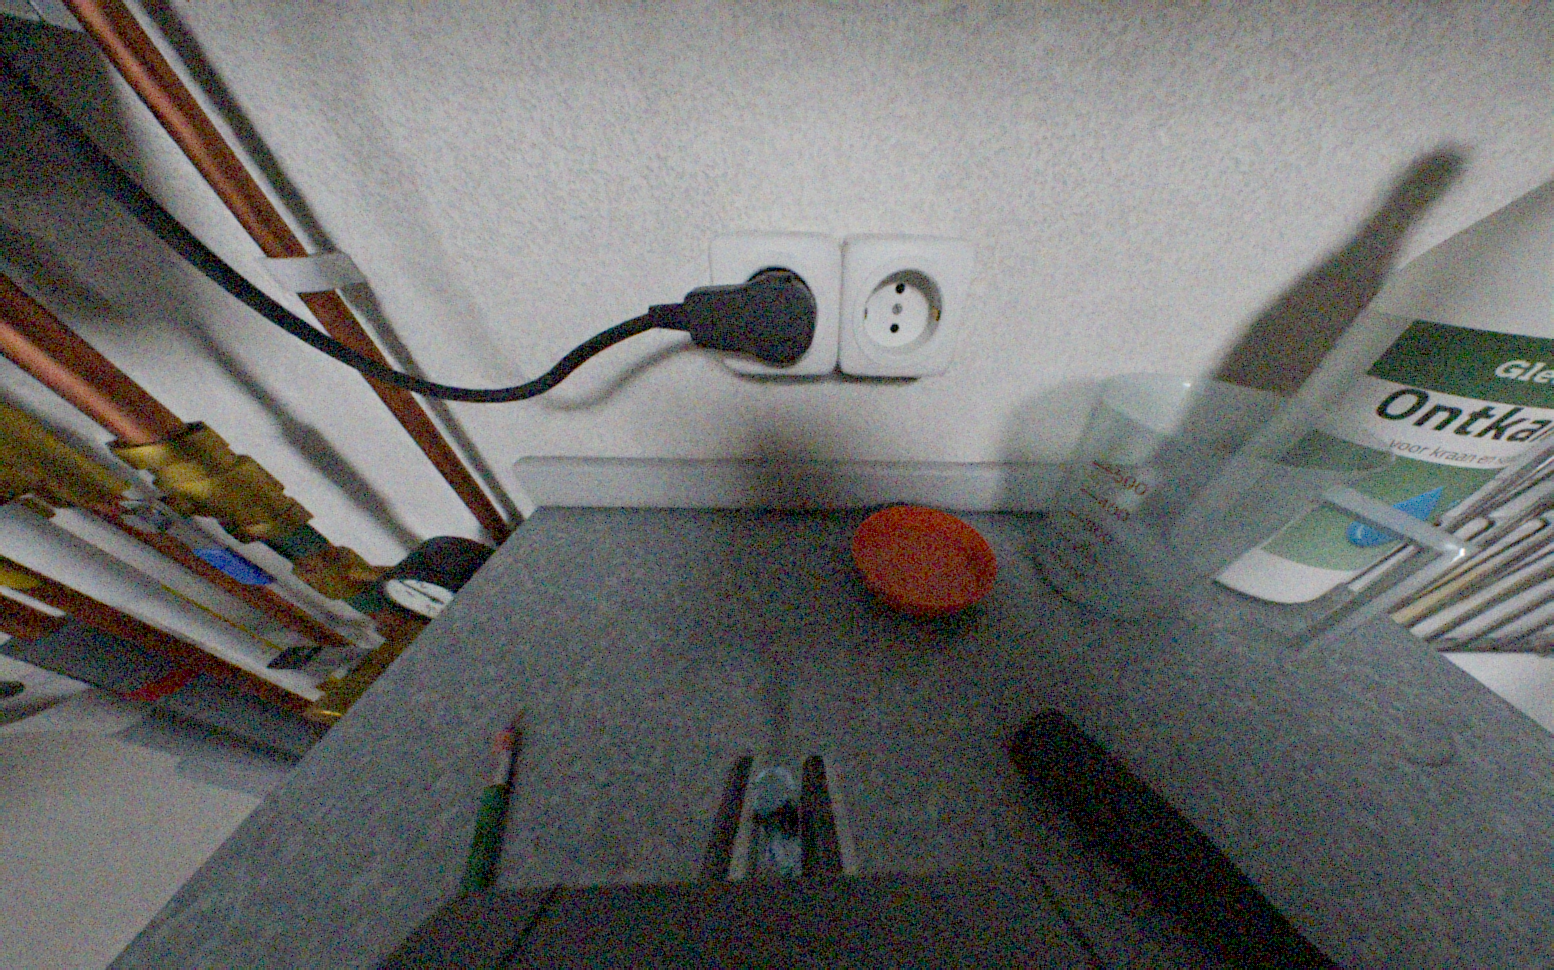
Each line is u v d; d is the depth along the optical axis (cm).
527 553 25.7
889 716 17.9
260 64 15.7
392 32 15.2
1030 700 18.7
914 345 20.2
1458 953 12.5
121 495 24.0
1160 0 14.8
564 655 20.0
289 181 18.1
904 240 16.6
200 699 40.6
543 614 21.9
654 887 5.1
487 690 18.5
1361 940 12.7
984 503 29.5
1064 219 19.3
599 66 15.8
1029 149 17.6
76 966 46.8
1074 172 18.1
